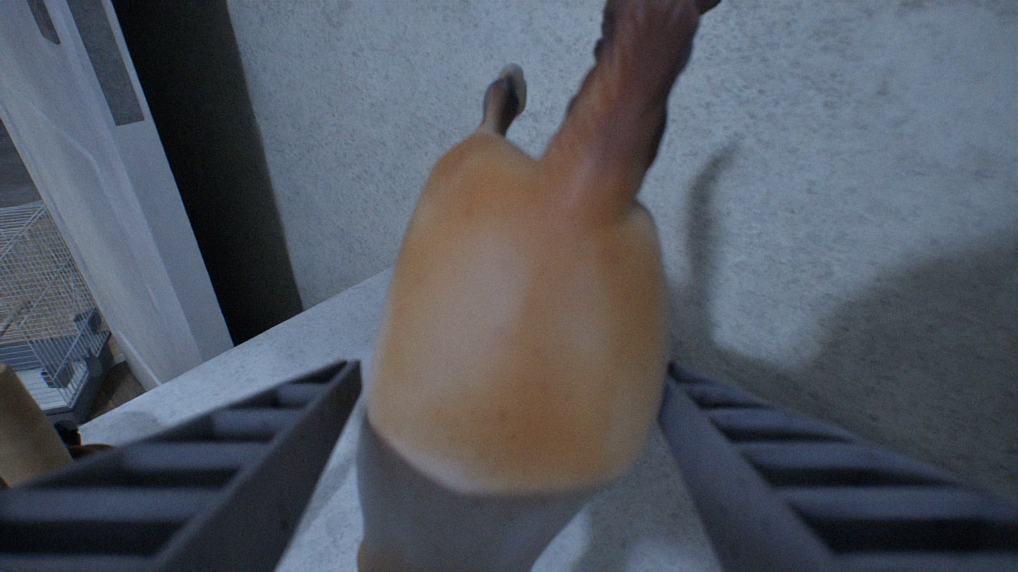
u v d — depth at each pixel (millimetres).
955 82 232
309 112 579
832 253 294
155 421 375
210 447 71
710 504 75
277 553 71
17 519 59
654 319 86
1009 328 257
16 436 157
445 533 94
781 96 278
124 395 1404
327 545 306
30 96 757
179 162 915
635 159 81
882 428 318
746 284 335
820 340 319
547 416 80
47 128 740
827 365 323
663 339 89
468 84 414
